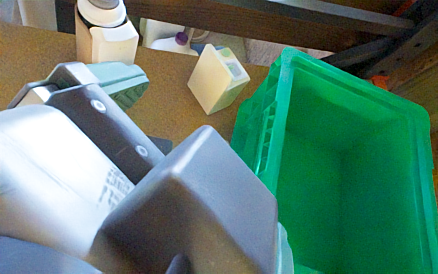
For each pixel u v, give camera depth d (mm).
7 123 66
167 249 63
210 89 632
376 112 617
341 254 633
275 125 479
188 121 657
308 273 412
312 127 697
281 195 652
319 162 723
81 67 110
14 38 603
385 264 535
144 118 625
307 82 591
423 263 480
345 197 683
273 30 874
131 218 62
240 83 622
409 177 555
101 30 469
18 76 576
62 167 69
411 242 508
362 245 593
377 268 547
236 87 626
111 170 79
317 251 628
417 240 500
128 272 65
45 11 1136
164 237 62
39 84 100
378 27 773
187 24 821
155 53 700
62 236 60
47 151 69
